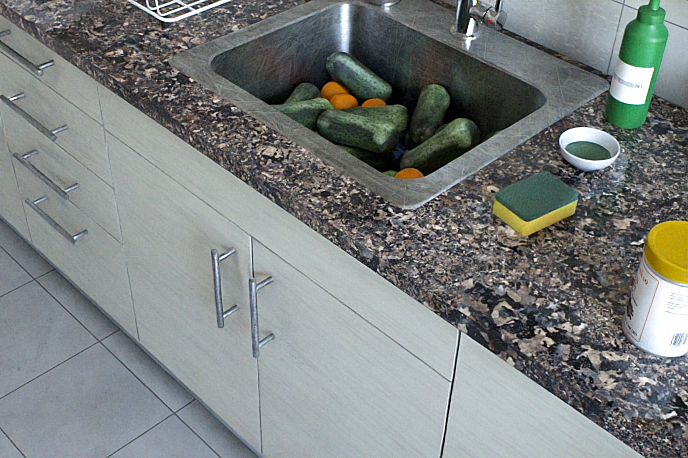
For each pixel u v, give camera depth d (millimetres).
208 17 1613
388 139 1457
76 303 2307
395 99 1701
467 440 1242
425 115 1510
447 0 1682
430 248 1148
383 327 1270
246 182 1288
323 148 1307
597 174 1279
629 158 1312
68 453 1958
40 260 2428
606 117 1384
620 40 1455
